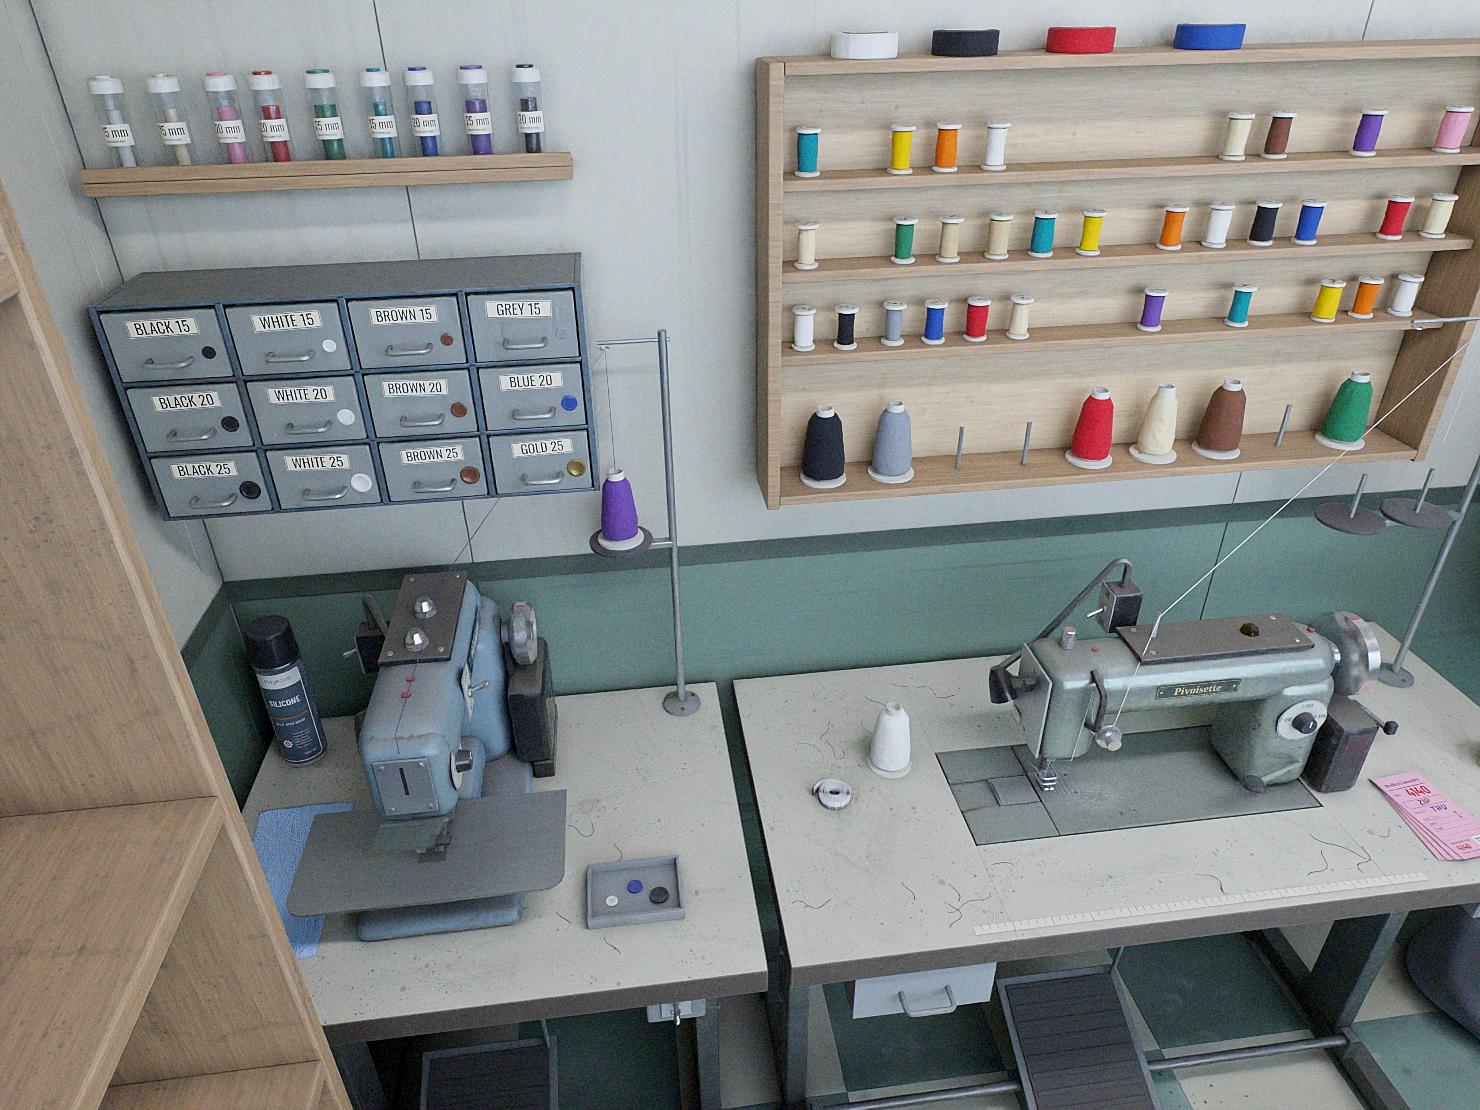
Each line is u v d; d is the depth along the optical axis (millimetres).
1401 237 1315
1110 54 1102
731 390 1366
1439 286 1374
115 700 603
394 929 1170
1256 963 1993
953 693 1574
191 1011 753
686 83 1161
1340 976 1774
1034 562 1584
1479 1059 1811
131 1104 772
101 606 569
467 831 1207
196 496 1183
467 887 1132
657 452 1400
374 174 1104
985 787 1395
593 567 1480
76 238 1097
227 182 1088
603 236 1238
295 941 1182
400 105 1135
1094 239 1258
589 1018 1911
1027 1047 1691
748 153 1210
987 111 1209
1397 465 1579
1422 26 1236
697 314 1305
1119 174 1206
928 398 1397
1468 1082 1773
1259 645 1263
